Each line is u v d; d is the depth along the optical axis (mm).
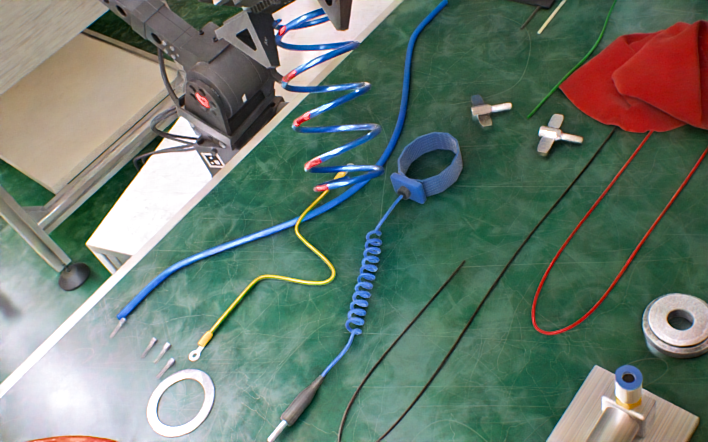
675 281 522
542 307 537
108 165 1740
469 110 691
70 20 1597
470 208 615
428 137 658
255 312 605
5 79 1536
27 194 2072
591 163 611
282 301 605
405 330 553
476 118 674
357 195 659
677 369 481
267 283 621
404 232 617
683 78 606
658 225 555
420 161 666
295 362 563
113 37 2516
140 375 595
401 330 556
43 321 1735
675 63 616
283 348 574
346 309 582
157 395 576
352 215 645
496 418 492
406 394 521
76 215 1955
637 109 614
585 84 667
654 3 719
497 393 503
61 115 1879
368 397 527
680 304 497
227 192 708
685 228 547
